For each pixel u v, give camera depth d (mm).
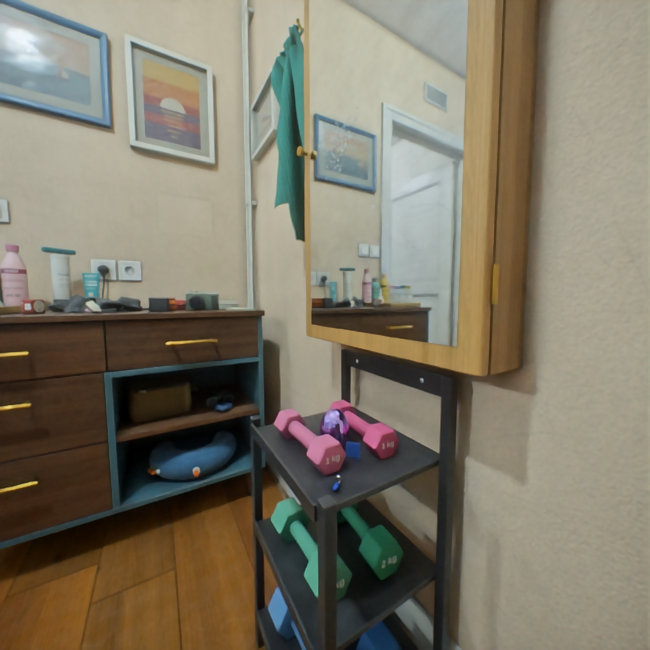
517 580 437
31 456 813
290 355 1155
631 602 329
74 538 977
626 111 316
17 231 1067
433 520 570
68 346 831
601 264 340
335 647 380
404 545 579
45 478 824
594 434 352
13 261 950
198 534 995
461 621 524
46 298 1121
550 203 381
